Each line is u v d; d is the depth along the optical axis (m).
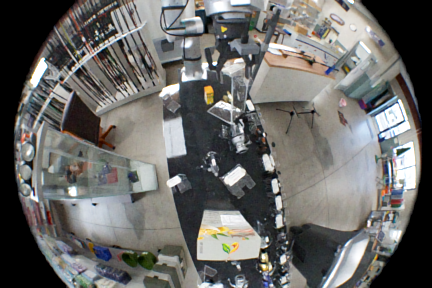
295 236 1.200
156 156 1.607
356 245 0.339
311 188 1.584
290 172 1.640
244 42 0.144
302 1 1.106
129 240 1.224
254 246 0.255
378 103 1.747
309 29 2.319
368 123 2.280
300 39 1.693
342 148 1.825
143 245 1.234
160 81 1.782
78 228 1.028
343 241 0.454
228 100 0.546
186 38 0.471
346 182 1.625
